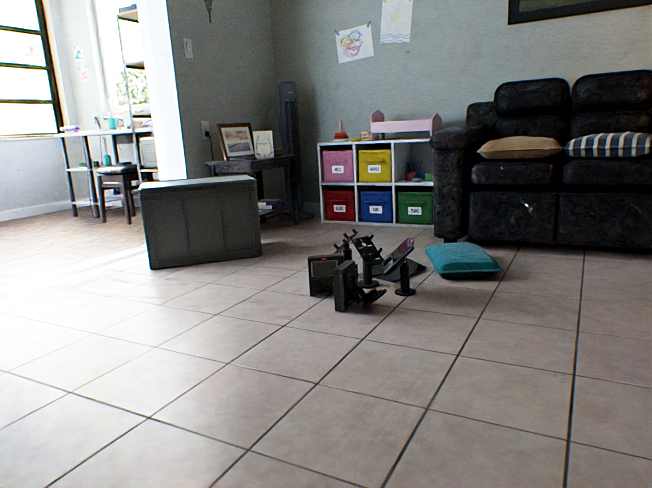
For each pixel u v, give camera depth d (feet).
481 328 5.287
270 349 5.062
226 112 11.158
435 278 7.069
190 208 8.319
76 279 8.051
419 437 3.510
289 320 5.808
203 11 10.323
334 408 3.932
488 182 7.999
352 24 11.468
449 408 3.845
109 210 15.786
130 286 7.502
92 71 15.894
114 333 5.709
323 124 12.408
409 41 10.941
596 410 3.717
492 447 3.361
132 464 3.393
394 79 11.293
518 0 9.699
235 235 8.643
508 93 9.339
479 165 8.076
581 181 7.356
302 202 12.403
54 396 4.364
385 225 10.907
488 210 8.119
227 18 10.995
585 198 7.419
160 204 8.161
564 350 4.690
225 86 11.074
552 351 4.683
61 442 3.689
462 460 3.248
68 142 16.518
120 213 15.025
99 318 6.220
